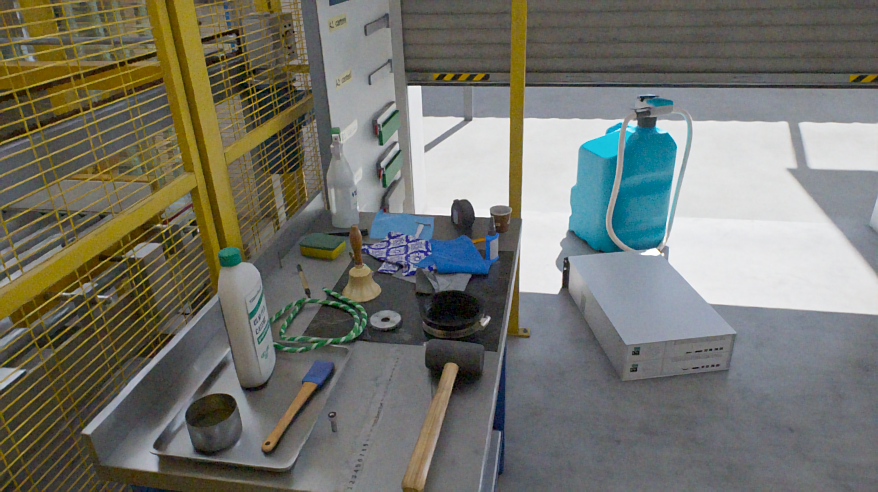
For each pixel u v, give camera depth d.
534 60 3.082
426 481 0.843
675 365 2.355
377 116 2.011
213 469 0.875
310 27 1.519
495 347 1.111
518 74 2.145
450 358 1.022
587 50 3.013
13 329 1.440
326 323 1.199
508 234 1.533
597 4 2.913
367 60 1.898
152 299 1.574
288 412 0.957
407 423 0.945
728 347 2.347
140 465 0.886
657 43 2.948
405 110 3.300
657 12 2.887
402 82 3.234
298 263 1.431
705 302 2.513
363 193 1.926
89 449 0.878
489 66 3.132
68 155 1.239
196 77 1.203
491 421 0.952
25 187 1.142
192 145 1.225
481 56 3.119
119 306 1.531
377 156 2.056
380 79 2.046
